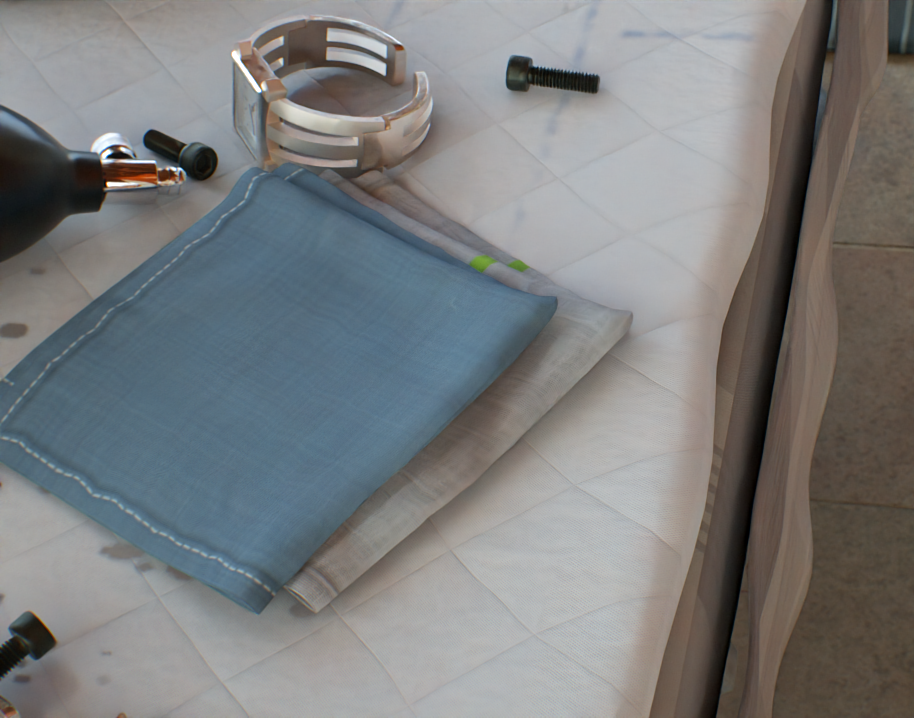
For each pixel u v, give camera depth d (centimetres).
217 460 48.5
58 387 50.9
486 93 60.2
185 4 65.0
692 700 48.0
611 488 48.4
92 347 51.7
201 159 58.2
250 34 63.6
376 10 64.2
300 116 56.3
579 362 50.4
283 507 47.0
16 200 53.5
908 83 205.5
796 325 57.8
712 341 52.5
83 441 49.6
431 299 52.2
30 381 51.2
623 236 55.1
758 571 52.3
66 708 44.5
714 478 51.9
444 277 52.5
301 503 47.0
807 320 64.8
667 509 47.9
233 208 55.5
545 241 55.2
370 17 63.9
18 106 61.8
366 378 50.3
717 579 51.0
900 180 194.5
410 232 54.6
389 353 50.9
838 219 190.9
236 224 54.9
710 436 50.4
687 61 60.7
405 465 48.4
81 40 64.0
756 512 52.4
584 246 54.9
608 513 47.8
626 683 44.4
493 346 50.3
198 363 51.0
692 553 48.1
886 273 185.1
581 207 56.1
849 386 174.9
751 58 60.8
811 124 66.5
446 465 48.4
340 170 57.1
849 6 72.7
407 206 56.2
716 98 59.3
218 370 50.7
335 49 62.6
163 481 48.3
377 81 61.1
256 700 44.4
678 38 61.6
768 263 58.7
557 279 54.0
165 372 50.8
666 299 53.1
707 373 51.3
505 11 63.4
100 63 63.0
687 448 49.4
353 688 44.6
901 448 169.2
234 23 64.1
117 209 57.3
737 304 56.3
